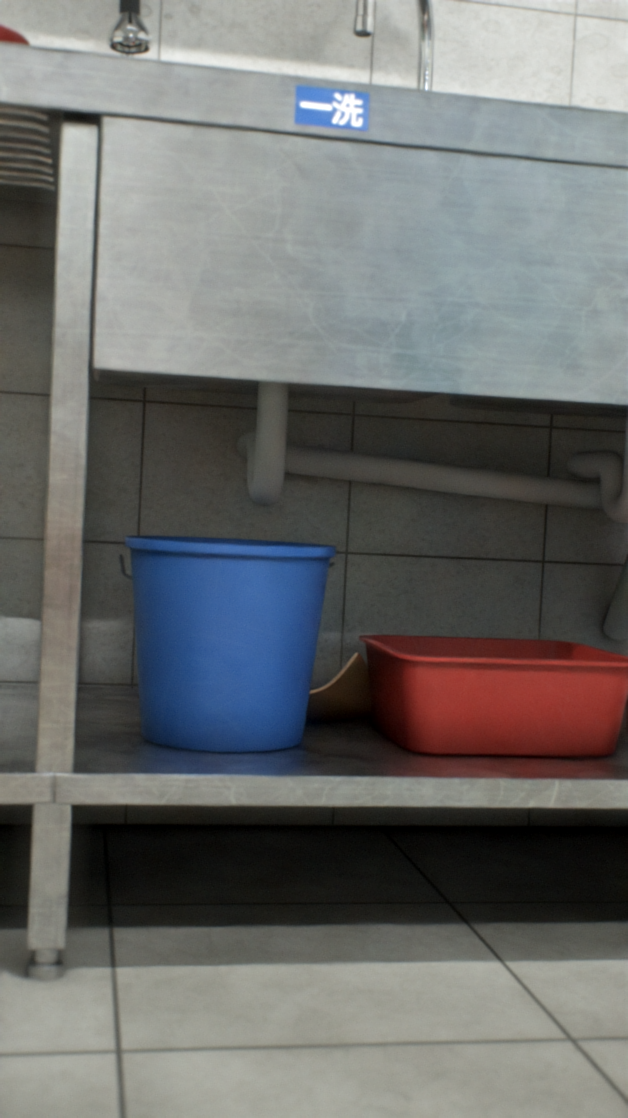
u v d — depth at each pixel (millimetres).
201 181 1214
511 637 1950
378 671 1527
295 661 1400
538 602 1955
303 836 1844
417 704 1410
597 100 1932
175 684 1376
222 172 1217
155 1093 1024
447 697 1409
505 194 1268
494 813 1959
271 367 1235
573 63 1922
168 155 1208
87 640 1836
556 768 1385
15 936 1369
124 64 1191
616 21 1931
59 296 1217
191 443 1849
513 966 1353
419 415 1907
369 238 1245
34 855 1238
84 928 1405
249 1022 1172
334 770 1314
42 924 1243
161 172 1207
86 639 1836
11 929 1391
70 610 1233
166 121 1247
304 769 1312
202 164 1214
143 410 1834
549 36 1914
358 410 1890
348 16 1859
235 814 1887
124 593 1842
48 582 1228
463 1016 1212
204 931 1414
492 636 1944
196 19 1821
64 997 1210
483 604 1939
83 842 1754
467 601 1934
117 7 1801
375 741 1492
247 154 1221
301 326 1238
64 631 1233
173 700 1380
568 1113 1025
